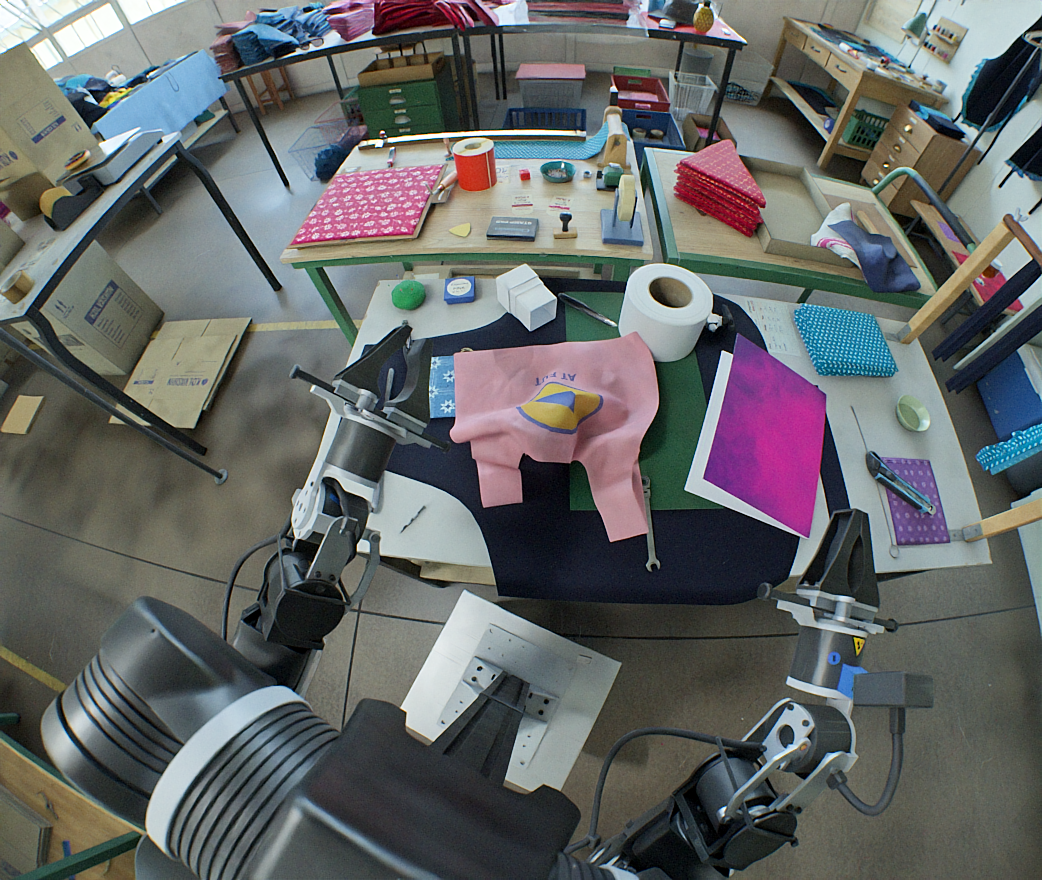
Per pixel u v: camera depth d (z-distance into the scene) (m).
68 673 1.108
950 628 1.113
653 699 1.125
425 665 0.784
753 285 1.860
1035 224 1.342
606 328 0.777
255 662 0.310
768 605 1.227
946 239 1.670
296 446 1.548
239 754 0.128
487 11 1.514
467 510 0.635
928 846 0.783
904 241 0.906
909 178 1.891
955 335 0.600
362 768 0.140
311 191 2.416
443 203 0.930
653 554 0.589
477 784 0.176
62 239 0.842
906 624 1.144
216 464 1.525
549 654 0.780
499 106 2.878
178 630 0.158
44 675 1.092
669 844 0.244
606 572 0.586
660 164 1.033
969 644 1.074
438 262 1.976
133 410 1.167
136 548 1.361
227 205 1.475
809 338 0.739
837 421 0.679
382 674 1.180
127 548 1.360
